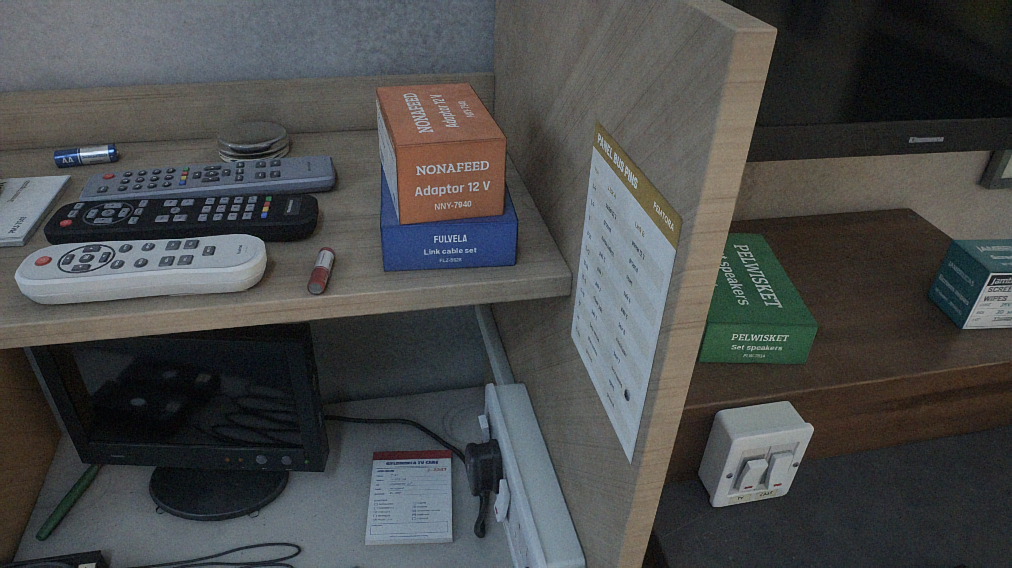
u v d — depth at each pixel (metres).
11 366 0.705
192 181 0.532
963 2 0.516
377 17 0.636
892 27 0.516
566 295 0.483
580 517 0.509
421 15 0.644
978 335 0.676
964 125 0.580
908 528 0.602
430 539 0.707
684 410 0.579
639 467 0.383
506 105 0.630
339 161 0.610
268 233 0.483
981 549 0.585
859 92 0.542
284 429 0.684
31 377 0.746
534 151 0.546
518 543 0.562
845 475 0.651
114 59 0.607
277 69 0.643
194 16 0.602
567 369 0.509
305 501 0.747
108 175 0.533
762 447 0.571
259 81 0.629
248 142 0.589
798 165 0.833
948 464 0.665
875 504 0.623
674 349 0.335
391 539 0.704
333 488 0.764
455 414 0.866
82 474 0.762
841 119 0.553
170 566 0.675
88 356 0.630
